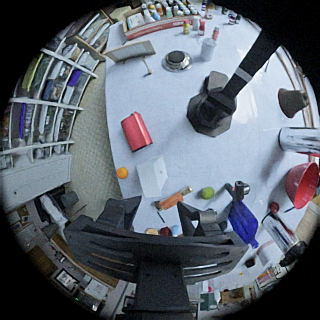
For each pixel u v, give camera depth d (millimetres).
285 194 397
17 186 568
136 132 440
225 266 56
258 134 383
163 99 438
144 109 464
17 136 564
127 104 472
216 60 339
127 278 53
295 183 271
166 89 425
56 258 1260
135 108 470
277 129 349
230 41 278
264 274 991
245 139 405
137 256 50
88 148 1453
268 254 384
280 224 317
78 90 1119
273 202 411
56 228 1068
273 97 313
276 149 372
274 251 367
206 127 423
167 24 283
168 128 464
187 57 343
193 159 474
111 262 52
